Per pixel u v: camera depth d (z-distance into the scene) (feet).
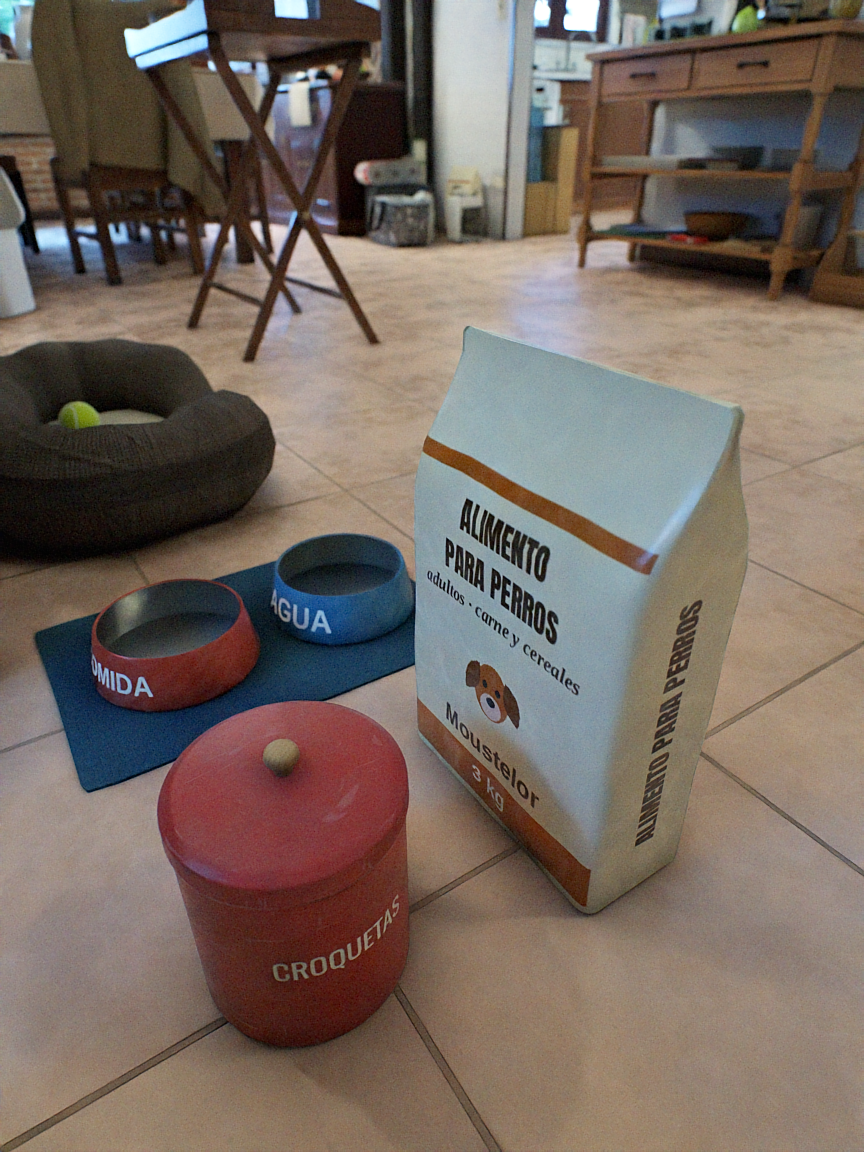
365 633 2.703
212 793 1.384
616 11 18.492
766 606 2.932
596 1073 1.468
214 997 1.554
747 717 2.369
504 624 1.664
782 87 7.683
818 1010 1.571
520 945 1.703
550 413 1.528
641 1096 1.432
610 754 1.488
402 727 2.340
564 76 16.281
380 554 3.080
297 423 4.893
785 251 8.116
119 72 8.808
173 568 3.230
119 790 2.121
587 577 1.383
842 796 2.082
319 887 1.258
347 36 5.396
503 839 1.962
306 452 4.432
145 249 13.116
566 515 1.433
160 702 2.374
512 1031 1.538
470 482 1.665
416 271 10.639
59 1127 1.394
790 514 3.650
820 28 7.127
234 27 4.986
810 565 3.212
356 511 3.716
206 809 1.354
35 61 8.274
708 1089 1.441
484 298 8.760
